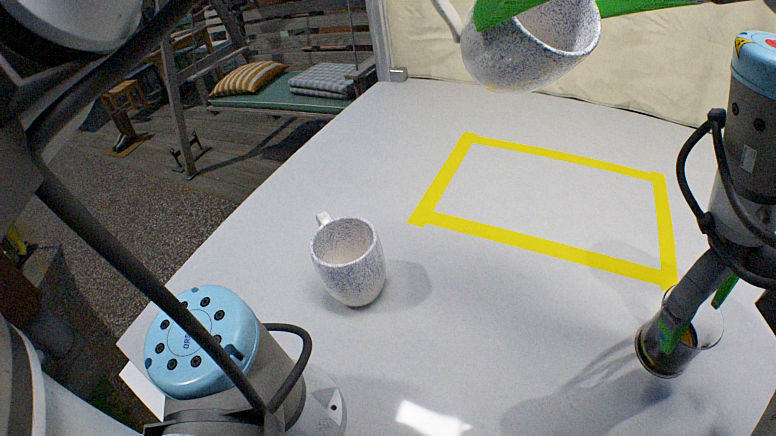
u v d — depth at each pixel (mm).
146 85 4826
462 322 422
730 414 262
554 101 792
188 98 3696
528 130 707
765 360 287
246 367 209
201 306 227
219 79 3821
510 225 524
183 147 2211
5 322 52
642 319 380
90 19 56
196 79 1909
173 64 1939
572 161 617
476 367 378
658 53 614
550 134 689
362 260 389
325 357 409
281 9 1920
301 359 238
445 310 437
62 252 1968
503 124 733
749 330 324
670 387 311
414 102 852
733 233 181
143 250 1846
